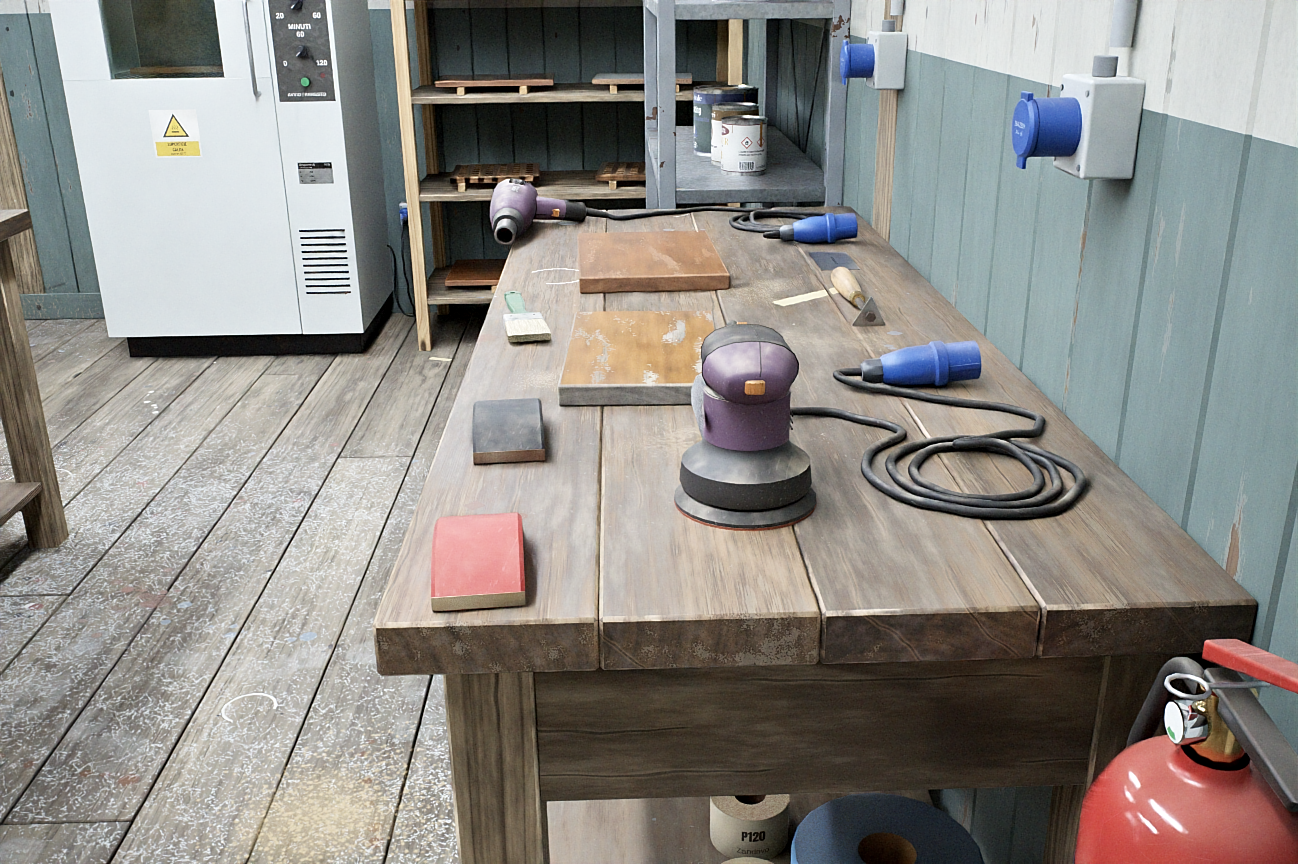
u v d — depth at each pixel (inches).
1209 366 37.18
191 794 80.66
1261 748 26.70
